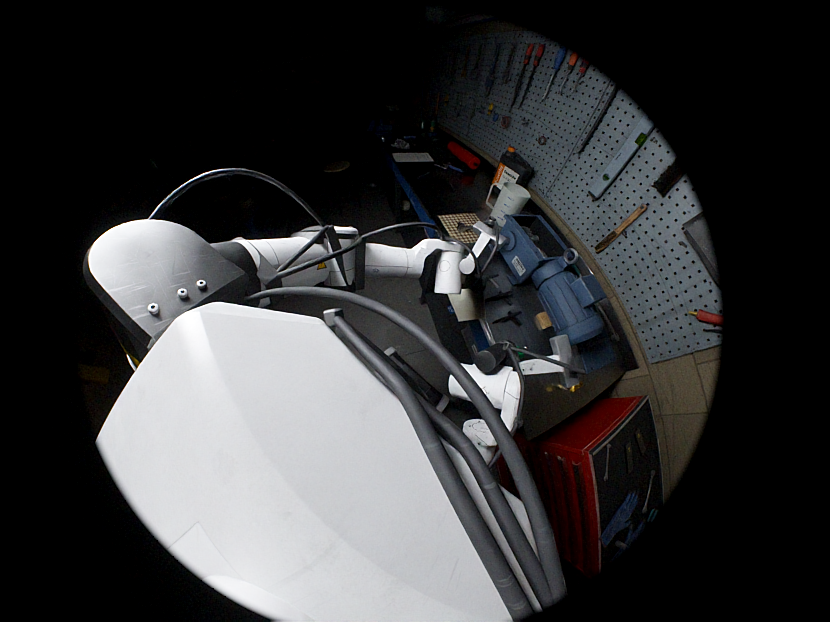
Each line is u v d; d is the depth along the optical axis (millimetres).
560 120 423
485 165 1060
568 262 457
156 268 64
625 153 257
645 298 386
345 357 77
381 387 75
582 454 361
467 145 1150
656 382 358
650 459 271
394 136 1362
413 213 1862
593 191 447
